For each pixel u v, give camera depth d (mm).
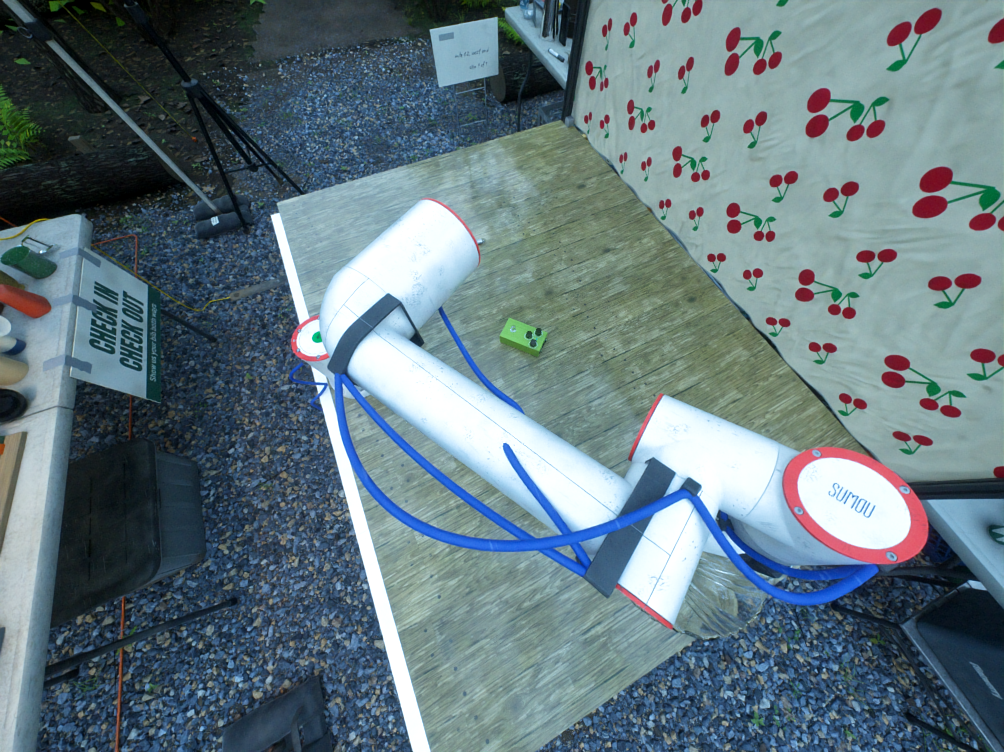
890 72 565
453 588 705
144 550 1239
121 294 1375
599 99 1178
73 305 1179
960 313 602
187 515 1481
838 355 809
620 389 893
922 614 1187
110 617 1405
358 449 819
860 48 582
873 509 229
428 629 676
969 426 650
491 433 297
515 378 902
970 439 659
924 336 658
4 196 2099
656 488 268
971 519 928
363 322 349
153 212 2358
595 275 1049
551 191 1201
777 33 675
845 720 1310
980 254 553
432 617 684
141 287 1486
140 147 2234
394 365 333
